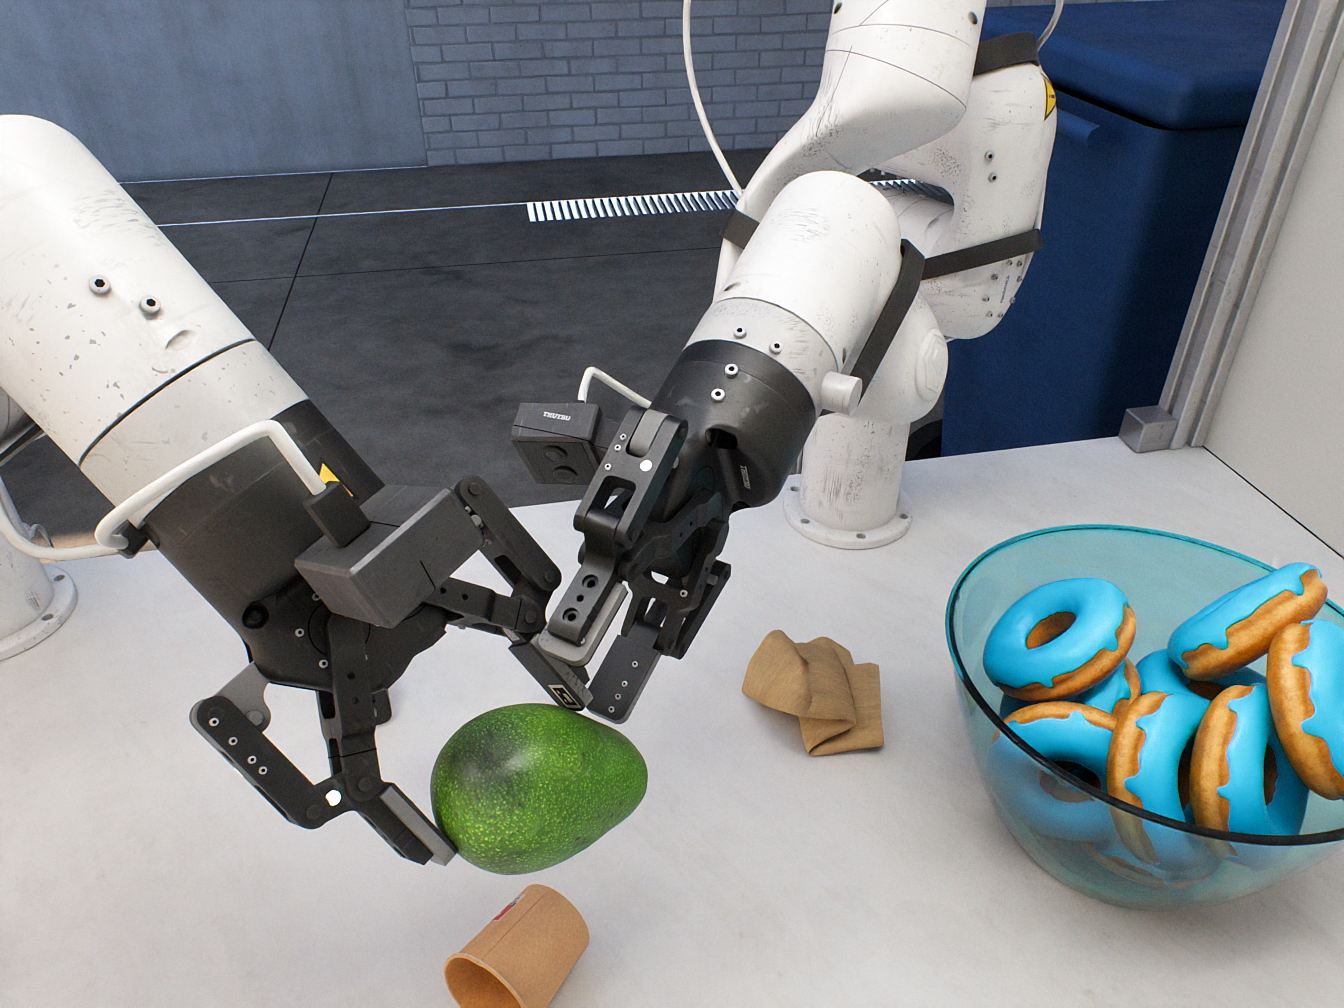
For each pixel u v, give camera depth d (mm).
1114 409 1555
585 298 3286
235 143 4380
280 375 350
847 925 592
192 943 584
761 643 759
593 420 465
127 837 646
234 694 339
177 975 568
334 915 599
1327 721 488
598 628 385
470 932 589
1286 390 931
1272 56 852
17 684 762
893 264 508
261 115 4336
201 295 339
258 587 330
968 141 662
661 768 692
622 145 4691
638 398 535
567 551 901
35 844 641
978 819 655
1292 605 552
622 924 593
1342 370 866
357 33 4225
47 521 2231
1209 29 1505
